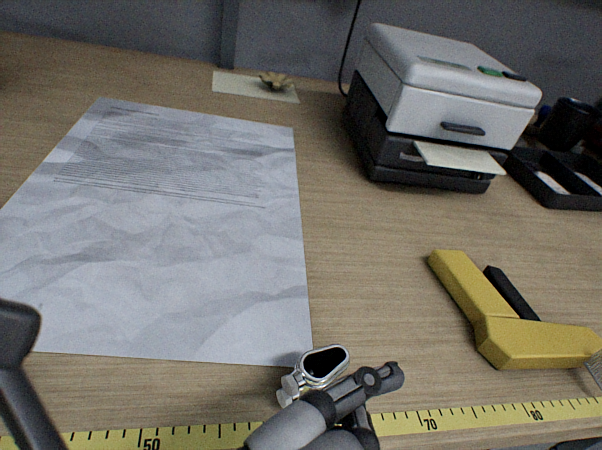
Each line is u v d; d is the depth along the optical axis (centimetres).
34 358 26.1
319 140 60.0
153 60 71.2
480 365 33.4
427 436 27.6
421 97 45.3
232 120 59.0
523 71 88.9
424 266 42.1
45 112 50.0
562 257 49.2
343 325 33.7
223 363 28.7
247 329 31.3
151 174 44.4
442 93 45.4
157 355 28.0
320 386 25.2
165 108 57.5
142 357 27.7
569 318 40.5
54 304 29.4
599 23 83.6
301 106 68.8
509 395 31.7
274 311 33.3
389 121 47.5
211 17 72.4
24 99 51.4
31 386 10.6
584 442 47.6
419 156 50.7
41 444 10.4
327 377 25.2
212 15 72.2
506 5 78.3
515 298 38.1
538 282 44.1
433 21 78.5
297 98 71.2
